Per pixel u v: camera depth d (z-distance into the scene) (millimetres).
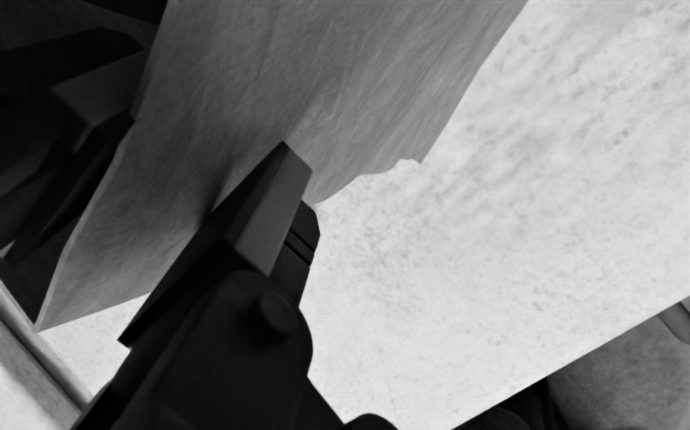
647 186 345
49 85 55
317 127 124
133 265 82
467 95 364
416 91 194
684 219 343
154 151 62
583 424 1284
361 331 450
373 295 435
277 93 90
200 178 81
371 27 112
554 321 392
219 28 61
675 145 332
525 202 373
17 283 76
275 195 69
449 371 434
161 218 78
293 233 76
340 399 479
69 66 59
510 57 348
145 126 58
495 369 420
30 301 75
